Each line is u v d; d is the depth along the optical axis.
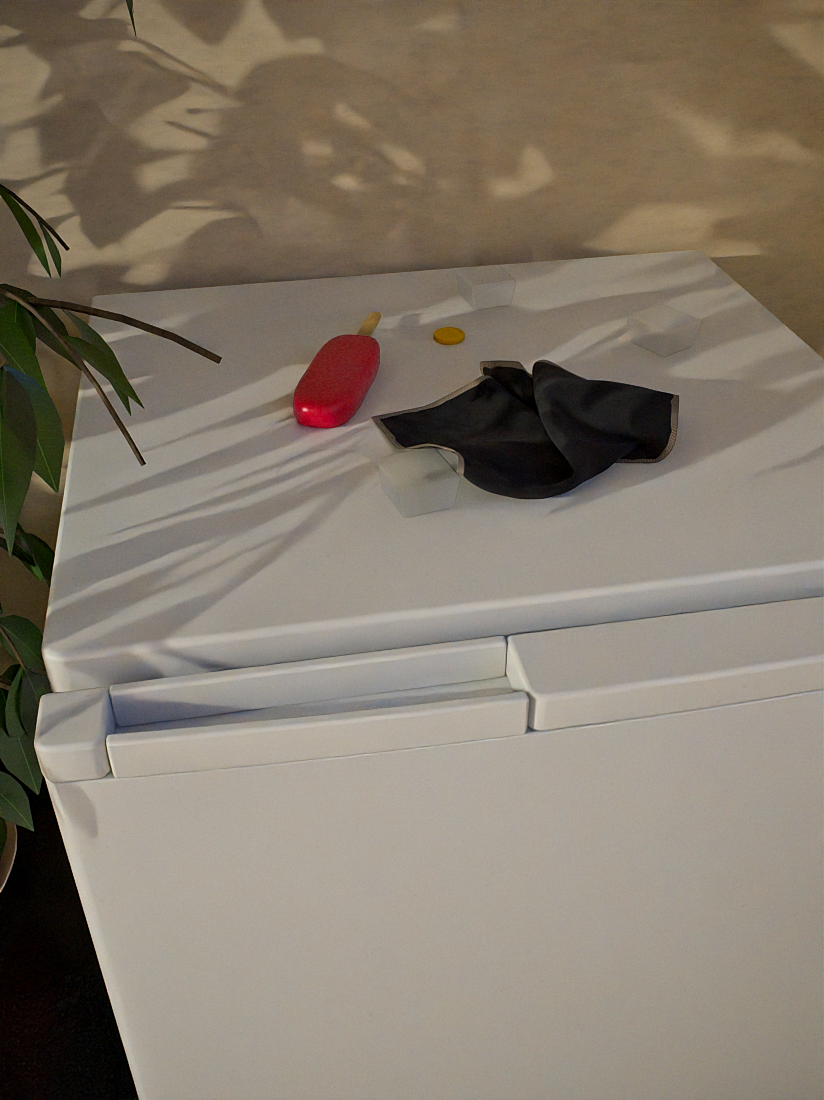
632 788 0.516
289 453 0.630
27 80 0.765
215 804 0.479
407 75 0.809
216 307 0.806
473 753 0.483
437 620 0.513
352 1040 0.600
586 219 0.899
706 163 0.890
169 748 0.455
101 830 0.480
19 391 0.422
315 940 0.544
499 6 0.793
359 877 0.520
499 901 0.548
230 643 0.499
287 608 0.512
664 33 0.825
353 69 0.800
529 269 0.862
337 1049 0.603
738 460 0.619
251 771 0.470
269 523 0.571
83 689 0.478
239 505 0.586
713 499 0.586
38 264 0.840
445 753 0.480
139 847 0.489
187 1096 0.612
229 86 0.791
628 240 0.916
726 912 0.592
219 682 0.482
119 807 0.473
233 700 0.490
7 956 0.799
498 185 0.869
